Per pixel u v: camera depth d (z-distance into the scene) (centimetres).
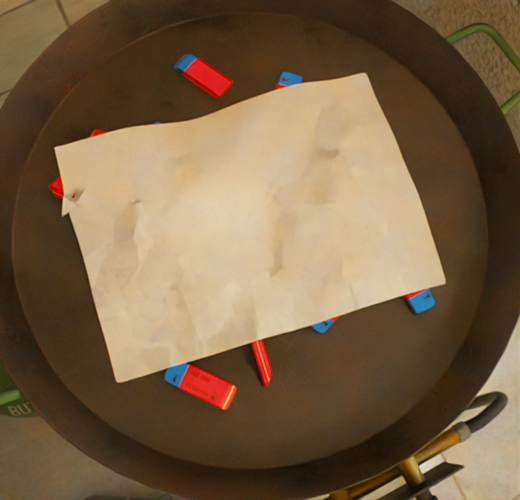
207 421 51.2
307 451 50.6
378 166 55.8
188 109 58.5
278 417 51.3
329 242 53.3
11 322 51.5
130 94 59.0
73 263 54.7
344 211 54.1
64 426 47.4
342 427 51.1
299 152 56.2
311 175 55.5
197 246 53.0
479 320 52.6
